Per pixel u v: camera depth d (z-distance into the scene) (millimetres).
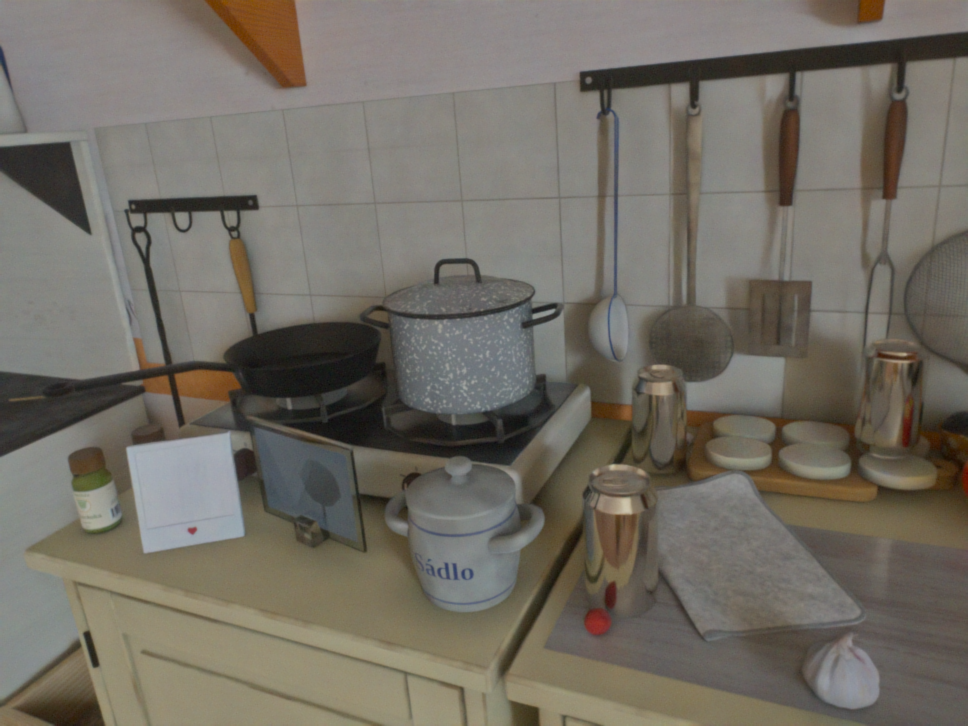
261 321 1326
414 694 700
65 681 1307
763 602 665
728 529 781
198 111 1246
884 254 857
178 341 1431
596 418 1096
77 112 1361
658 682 590
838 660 541
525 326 870
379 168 1129
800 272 928
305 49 1126
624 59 942
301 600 730
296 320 1292
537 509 696
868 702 536
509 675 613
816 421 979
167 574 793
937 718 535
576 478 924
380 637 668
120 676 910
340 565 783
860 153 861
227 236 1296
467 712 678
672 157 948
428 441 872
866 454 854
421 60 1054
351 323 1132
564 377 1111
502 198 1062
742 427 949
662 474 909
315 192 1191
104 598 869
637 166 970
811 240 912
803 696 564
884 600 661
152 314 1437
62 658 1364
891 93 806
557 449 910
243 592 750
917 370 797
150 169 1321
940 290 871
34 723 1179
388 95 1093
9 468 1249
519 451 841
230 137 1226
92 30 1285
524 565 756
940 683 566
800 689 571
